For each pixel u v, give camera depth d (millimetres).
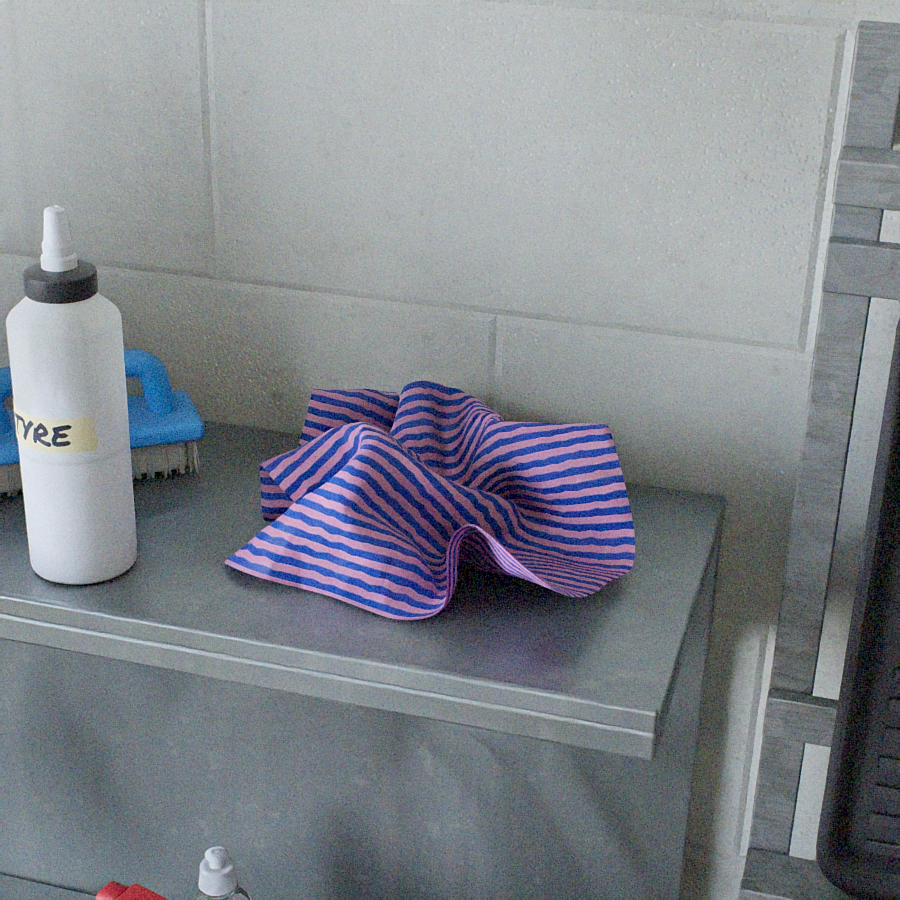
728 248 997
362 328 1092
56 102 1086
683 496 1056
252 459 1091
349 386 1114
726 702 1134
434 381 1094
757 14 935
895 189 843
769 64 944
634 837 1178
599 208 1010
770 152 965
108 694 1263
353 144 1038
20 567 949
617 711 813
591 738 823
